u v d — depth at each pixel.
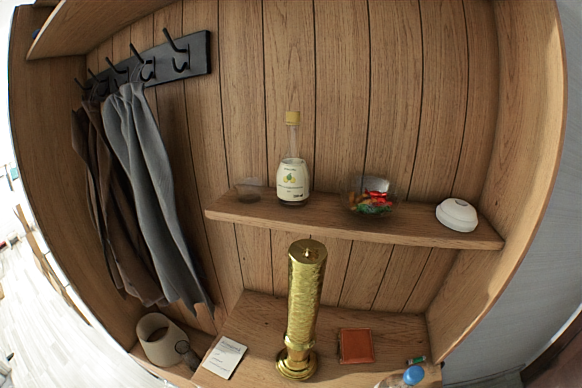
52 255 0.482
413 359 0.365
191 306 0.692
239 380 0.379
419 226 0.312
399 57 0.301
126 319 0.782
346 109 0.371
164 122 0.500
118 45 0.445
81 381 0.705
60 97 0.449
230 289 0.690
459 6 0.208
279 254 0.556
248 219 0.367
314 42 0.336
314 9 0.307
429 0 0.229
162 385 0.912
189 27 0.381
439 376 0.305
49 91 0.400
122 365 0.965
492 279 0.248
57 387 0.542
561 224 0.260
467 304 0.305
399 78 0.317
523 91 0.173
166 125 0.502
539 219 0.158
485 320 0.474
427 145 0.347
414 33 0.272
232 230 0.571
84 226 0.615
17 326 0.770
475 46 0.232
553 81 0.096
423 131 0.340
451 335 0.321
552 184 0.134
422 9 0.244
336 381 0.367
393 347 0.424
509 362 0.514
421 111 0.327
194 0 0.349
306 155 0.430
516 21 0.125
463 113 0.297
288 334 0.340
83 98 0.492
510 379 0.479
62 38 0.294
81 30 0.312
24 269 1.477
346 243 0.484
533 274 0.348
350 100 0.362
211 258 0.649
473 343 0.531
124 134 0.441
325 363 0.416
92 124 0.467
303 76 0.369
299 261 0.251
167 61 0.410
